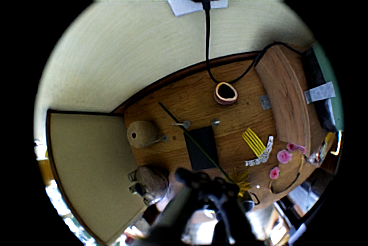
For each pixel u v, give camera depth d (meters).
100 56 0.079
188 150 0.244
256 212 0.836
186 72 0.245
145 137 0.211
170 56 0.163
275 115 0.186
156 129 0.262
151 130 0.236
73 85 0.078
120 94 0.222
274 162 0.196
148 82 0.231
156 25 0.080
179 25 0.091
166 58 0.166
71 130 0.123
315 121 0.063
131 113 0.298
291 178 0.169
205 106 0.241
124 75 0.161
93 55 0.067
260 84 0.202
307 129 0.077
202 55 0.185
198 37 0.126
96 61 0.082
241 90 0.218
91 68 0.086
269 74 0.153
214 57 0.200
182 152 0.259
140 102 0.288
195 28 0.103
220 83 0.202
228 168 0.231
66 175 0.065
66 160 0.083
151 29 0.084
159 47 0.129
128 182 0.283
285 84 0.113
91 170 0.160
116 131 0.315
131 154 0.359
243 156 0.221
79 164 0.125
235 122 0.225
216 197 0.068
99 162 0.200
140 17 0.055
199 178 0.082
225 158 0.233
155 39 0.107
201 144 0.235
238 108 0.222
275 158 0.195
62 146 0.080
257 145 0.209
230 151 0.229
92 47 0.052
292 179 0.167
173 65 0.197
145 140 0.213
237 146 0.225
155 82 0.245
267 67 0.147
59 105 0.069
